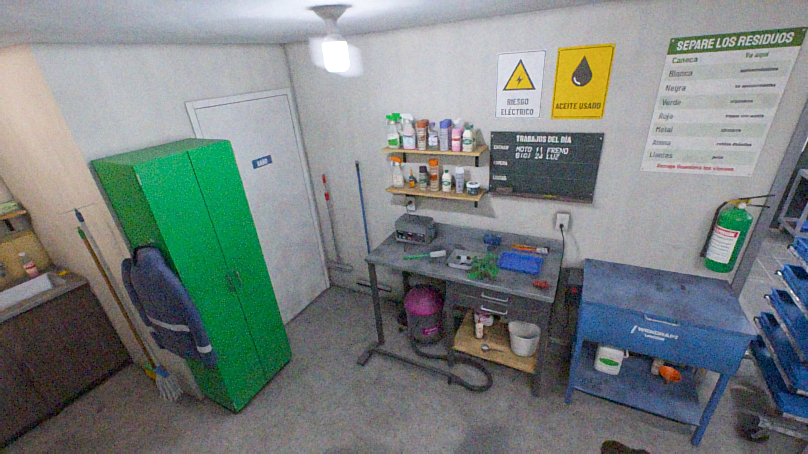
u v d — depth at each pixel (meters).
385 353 2.784
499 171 2.457
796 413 1.900
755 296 3.193
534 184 2.384
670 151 1.969
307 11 1.330
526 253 2.502
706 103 1.815
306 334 3.187
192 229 1.967
